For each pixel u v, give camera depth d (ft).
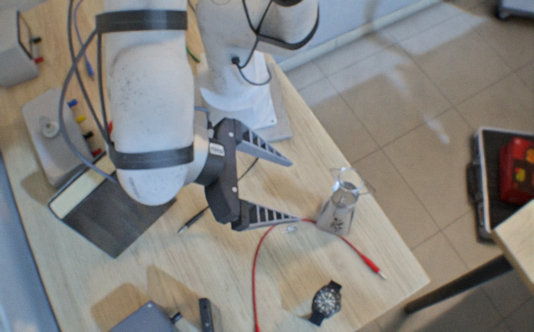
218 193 1.769
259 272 2.417
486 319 4.869
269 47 2.000
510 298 4.961
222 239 2.499
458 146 5.842
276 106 2.812
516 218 2.416
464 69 6.391
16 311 2.094
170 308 2.336
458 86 6.259
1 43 2.695
